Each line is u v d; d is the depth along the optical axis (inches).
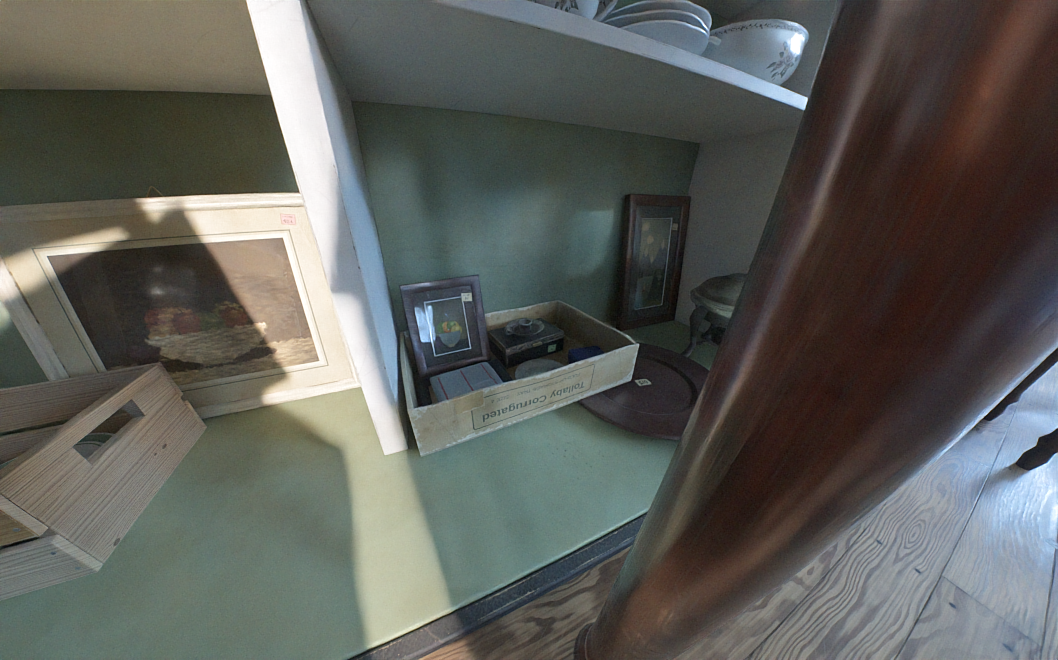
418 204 20.71
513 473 14.97
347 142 12.68
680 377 22.00
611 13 12.60
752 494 2.15
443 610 9.68
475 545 11.70
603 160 24.64
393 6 8.58
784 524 2.04
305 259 18.65
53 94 11.94
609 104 17.64
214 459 15.64
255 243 17.36
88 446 14.03
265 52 7.52
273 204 16.97
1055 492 12.62
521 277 26.91
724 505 2.39
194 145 14.84
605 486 14.15
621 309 30.48
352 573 10.71
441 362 23.17
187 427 16.39
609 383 20.31
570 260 28.18
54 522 9.25
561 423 18.40
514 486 14.26
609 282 31.56
